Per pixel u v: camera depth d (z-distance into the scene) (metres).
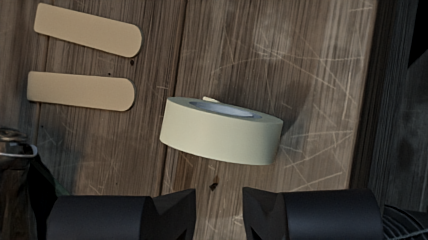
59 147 0.436
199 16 0.367
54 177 0.438
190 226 0.204
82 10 0.425
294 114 0.329
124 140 0.400
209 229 0.359
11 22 0.472
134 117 0.395
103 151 0.411
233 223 0.349
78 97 0.422
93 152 0.416
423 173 0.802
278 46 0.335
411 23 0.384
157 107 0.384
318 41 0.321
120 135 0.402
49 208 0.441
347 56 0.312
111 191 0.406
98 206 0.143
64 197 0.147
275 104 0.335
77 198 0.146
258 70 0.342
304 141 0.325
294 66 0.329
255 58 0.343
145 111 0.390
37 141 0.450
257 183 0.341
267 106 0.338
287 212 0.140
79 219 0.141
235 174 0.349
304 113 0.325
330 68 0.317
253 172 0.343
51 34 0.440
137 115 0.394
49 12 0.442
